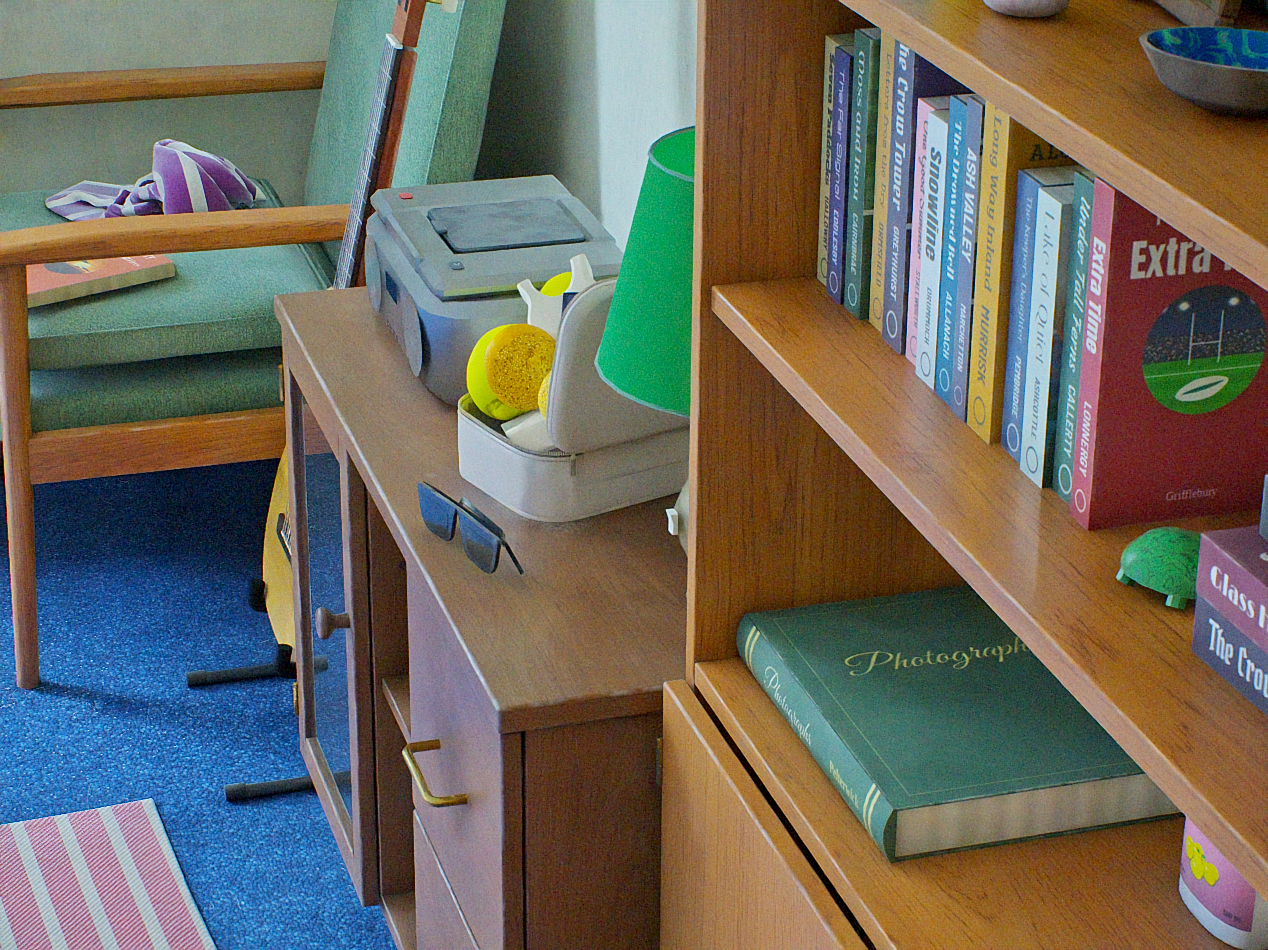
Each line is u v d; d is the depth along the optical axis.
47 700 3.465
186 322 3.435
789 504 2.109
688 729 2.101
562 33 3.505
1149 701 1.448
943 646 2.074
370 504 2.721
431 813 2.480
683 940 2.177
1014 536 1.632
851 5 1.693
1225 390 1.629
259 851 3.146
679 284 2.123
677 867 2.171
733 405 2.063
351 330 2.892
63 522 3.945
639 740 2.209
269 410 3.457
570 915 2.254
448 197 2.875
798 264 2.034
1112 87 1.476
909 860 1.878
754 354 1.942
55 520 3.951
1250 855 1.317
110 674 3.529
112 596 3.732
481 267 2.681
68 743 3.367
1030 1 1.588
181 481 4.078
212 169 3.650
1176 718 1.432
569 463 2.443
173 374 3.476
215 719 3.425
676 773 2.145
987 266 1.727
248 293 3.484
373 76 3.674
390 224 2.814
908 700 1.997
